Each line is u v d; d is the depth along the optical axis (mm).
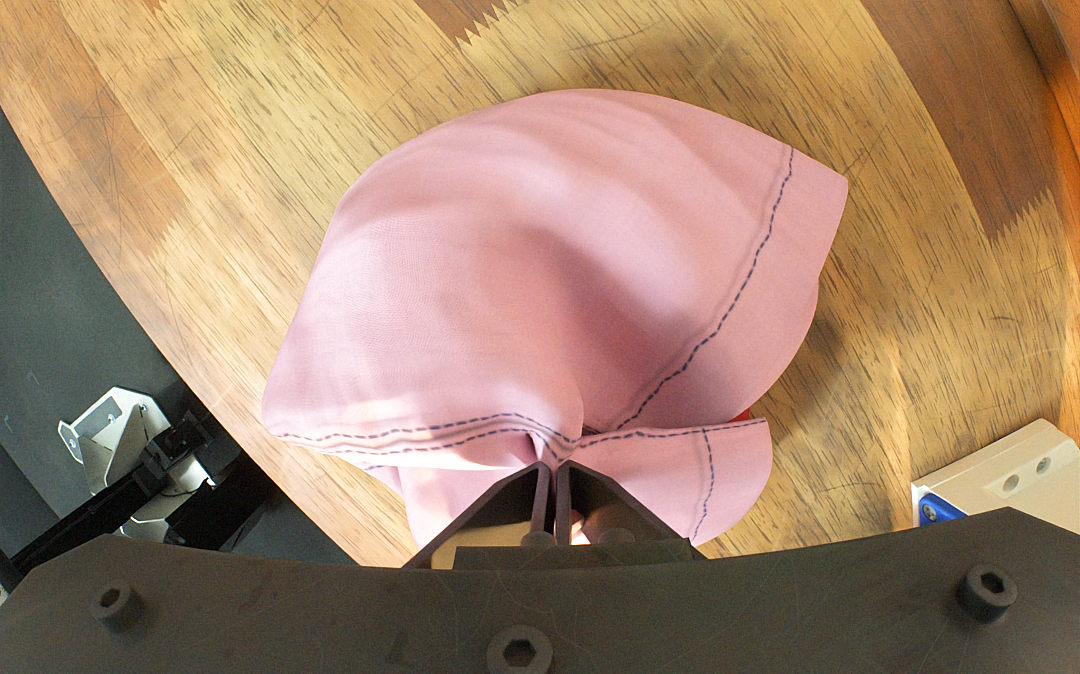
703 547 204
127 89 160
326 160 165
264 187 170
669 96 148
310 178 167
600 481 92
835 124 144
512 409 102
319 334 97
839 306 164
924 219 150
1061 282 148
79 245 1104
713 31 139
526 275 101
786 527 197
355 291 89
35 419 1370
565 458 103
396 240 87
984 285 154
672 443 115
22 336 1247
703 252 108
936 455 179
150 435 1277
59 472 1444
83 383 1268
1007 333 158
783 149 119
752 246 110
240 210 174
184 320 193
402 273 87
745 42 139
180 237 180
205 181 171
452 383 95
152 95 160
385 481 135
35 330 1229
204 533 963
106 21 150
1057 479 149
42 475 1475
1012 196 141
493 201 91
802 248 114
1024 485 157
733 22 137
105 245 185
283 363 104
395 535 218
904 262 156
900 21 128
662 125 105
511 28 145
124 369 1222
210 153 167
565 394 101
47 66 157
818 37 135
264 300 185
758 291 111
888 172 146
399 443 98
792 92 142
